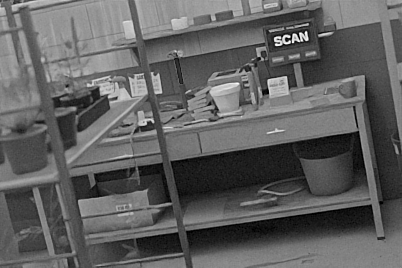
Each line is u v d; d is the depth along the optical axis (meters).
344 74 5.736
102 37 5.932
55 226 5.839
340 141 5.844
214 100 5.363
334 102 5.091
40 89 2.891
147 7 5.836
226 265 5.338
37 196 5.663
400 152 5.263
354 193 5.362
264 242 5.588
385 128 5.776
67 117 3.335
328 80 5.762
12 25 4.193
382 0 3.740
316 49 5.559
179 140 5.274
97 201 5.586
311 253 5.246
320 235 5.505
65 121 3.333
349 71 5.727
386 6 3.743
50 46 6.004
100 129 3.608
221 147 5.244
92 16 5.909
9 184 2.992
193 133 5.251
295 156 5.915
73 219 2.981
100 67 5.983
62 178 2.953
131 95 5.995
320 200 5.366
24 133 3.209
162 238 6.068
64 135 3.341
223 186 6.044
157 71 5.925
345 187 5.414
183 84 5.712
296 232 5.645
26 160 3.083
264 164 5.962
